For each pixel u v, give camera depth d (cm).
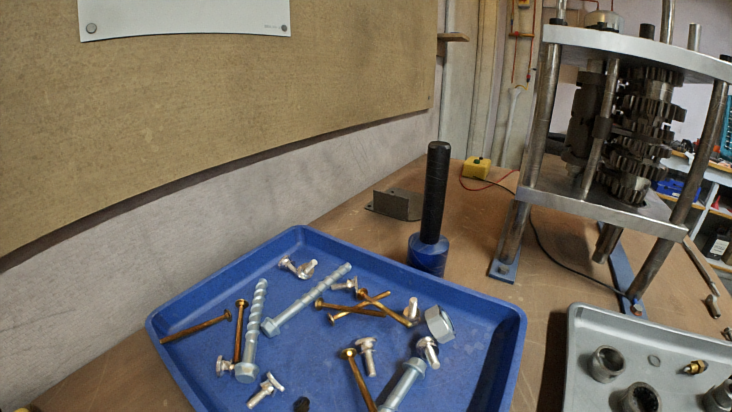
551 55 19.3
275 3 23.2
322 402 16.2
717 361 12.0
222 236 27.7
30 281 10.8
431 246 26.4
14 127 8.2
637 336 17.8
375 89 43.9
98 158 14.2
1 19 5.1
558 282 27.1
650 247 31.3
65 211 12.5
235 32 20.9
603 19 135.6
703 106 127.4
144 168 17.7
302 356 19.7
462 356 19.6
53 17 8.2
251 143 26.6
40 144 10.1
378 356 20.0
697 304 19.3
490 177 58.8
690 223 159.7
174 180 20.3
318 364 19.1
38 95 9.2
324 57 31.9
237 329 20.5
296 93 29.9
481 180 57.0
